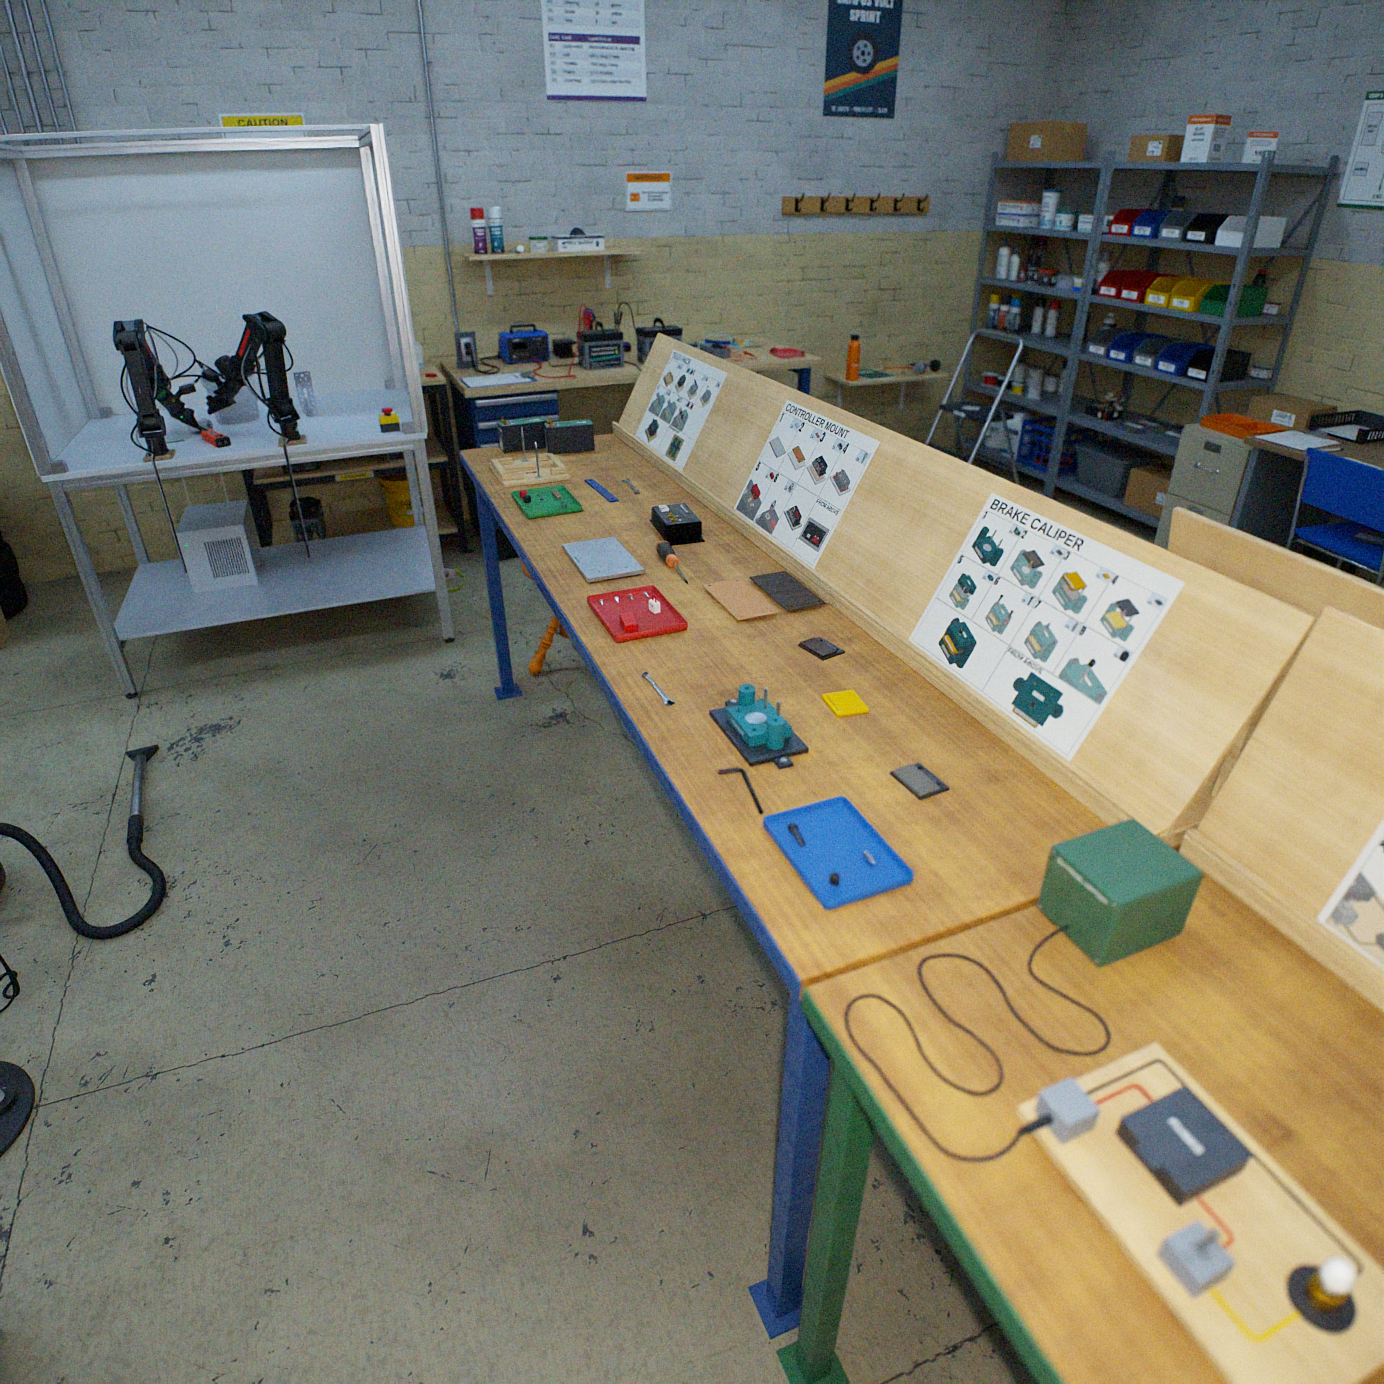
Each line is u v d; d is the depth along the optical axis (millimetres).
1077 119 4989
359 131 3877
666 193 4498
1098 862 997
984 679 1460
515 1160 1719
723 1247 1575
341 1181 1676
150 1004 2037
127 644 3631
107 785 2782
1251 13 3936
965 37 4699
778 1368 1403
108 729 3068
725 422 2399
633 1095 1846
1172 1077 852
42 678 3385
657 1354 1422
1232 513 3914
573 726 3084
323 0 3603
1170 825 1145
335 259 3570
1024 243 5434
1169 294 4209
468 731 3057
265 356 2932
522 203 4273
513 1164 1712
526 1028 1994
